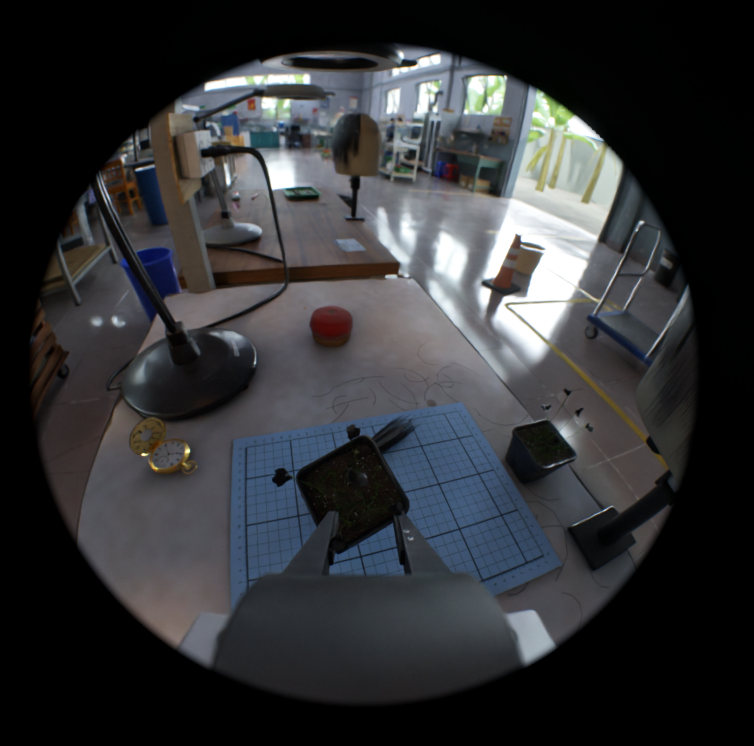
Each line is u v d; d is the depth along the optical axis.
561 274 2.874
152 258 1.669
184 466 0.299
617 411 1.436
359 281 0.671
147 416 0.338
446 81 7.008
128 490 0.278
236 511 0.273
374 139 0.845
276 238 0.864
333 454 0.187
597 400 1.492
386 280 0.684
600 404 1.470
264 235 0.882
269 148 14.577
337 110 14.403
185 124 0.442
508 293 2.362
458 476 0.318
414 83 8.858
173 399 0.346
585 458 1.209
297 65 0.270
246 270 0.685
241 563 0.239
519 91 4.932
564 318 2.152
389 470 0.180
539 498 0.304
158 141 0.414
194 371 0.375
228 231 0.813
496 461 0.334
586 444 1.267
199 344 0.416
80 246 2.470
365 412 0.381
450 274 2.584
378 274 0.783
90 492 0.268
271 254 0.765
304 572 0.100
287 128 14.148
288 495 0.290
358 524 0.173
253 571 0.236
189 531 0.257
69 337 1.613
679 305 0.157
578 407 1.444
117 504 0.265
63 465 0.997
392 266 0.777
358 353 0.473
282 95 0.570
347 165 0.887
